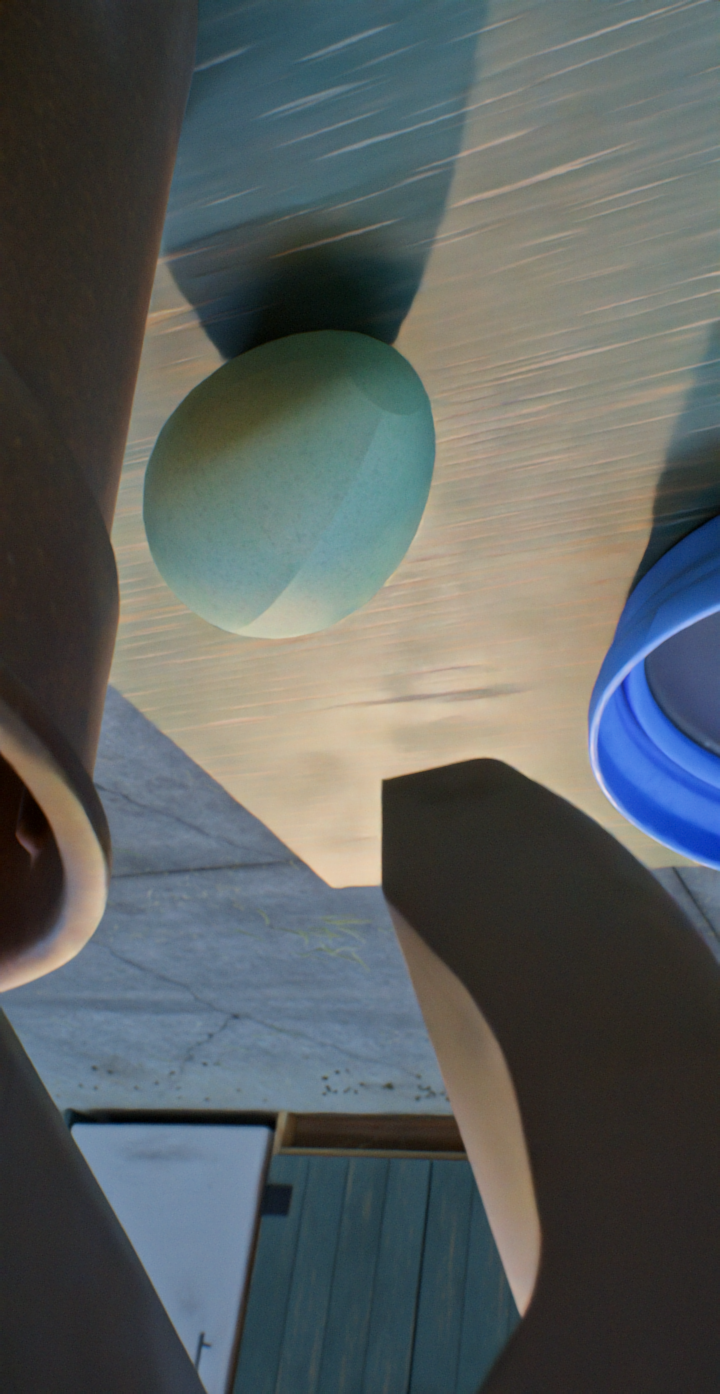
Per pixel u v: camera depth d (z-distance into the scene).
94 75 0.177
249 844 1.890
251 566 0.273
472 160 0.253
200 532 0.274
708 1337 0.076
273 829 0.517
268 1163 3.089
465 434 0.316
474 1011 0.106
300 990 2.391
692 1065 0.092
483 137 0.249
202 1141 3.150
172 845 1.929
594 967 0.103
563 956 0.105
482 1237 2.742
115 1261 0.137
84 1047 2.898
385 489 0.268
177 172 0.265
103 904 0.160
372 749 0.452
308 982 2.349
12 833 0.197
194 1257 3.005
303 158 0.258
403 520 0.277
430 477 0.281
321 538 0.269
